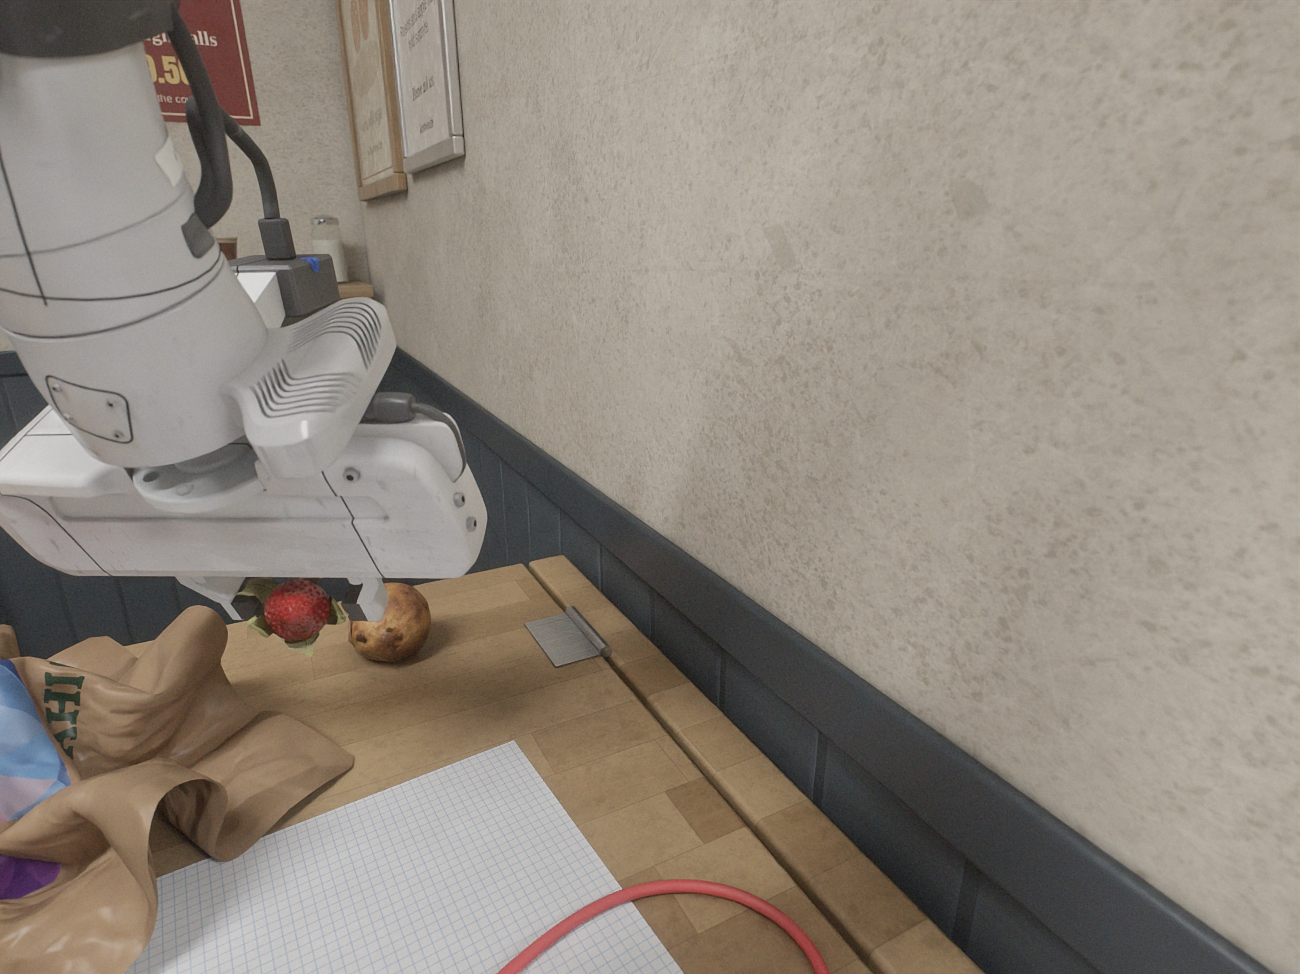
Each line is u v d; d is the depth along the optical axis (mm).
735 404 420
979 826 298
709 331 433
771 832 381
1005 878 290
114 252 215
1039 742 275
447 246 958
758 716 452
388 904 340
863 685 351
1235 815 218
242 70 1417
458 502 302
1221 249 200
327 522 303
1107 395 233
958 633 301
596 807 397
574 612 589
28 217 200
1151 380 221
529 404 756
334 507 300
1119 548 237
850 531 350
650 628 577
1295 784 204
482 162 771
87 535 315
